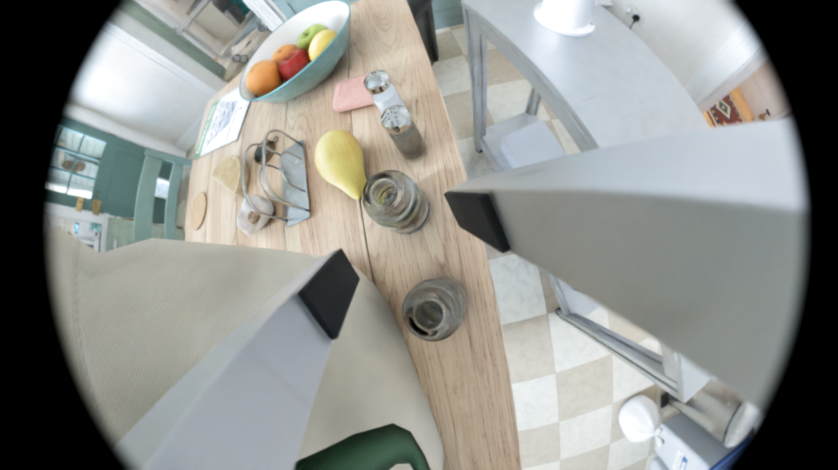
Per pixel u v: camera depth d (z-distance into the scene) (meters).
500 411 0.237
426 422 0.238
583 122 0.268
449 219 0.284
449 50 1.180
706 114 0.749
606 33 0.271
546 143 0.750
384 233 0.300
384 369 0.211
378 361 0.206
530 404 0.850
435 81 0.316
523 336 0.910
